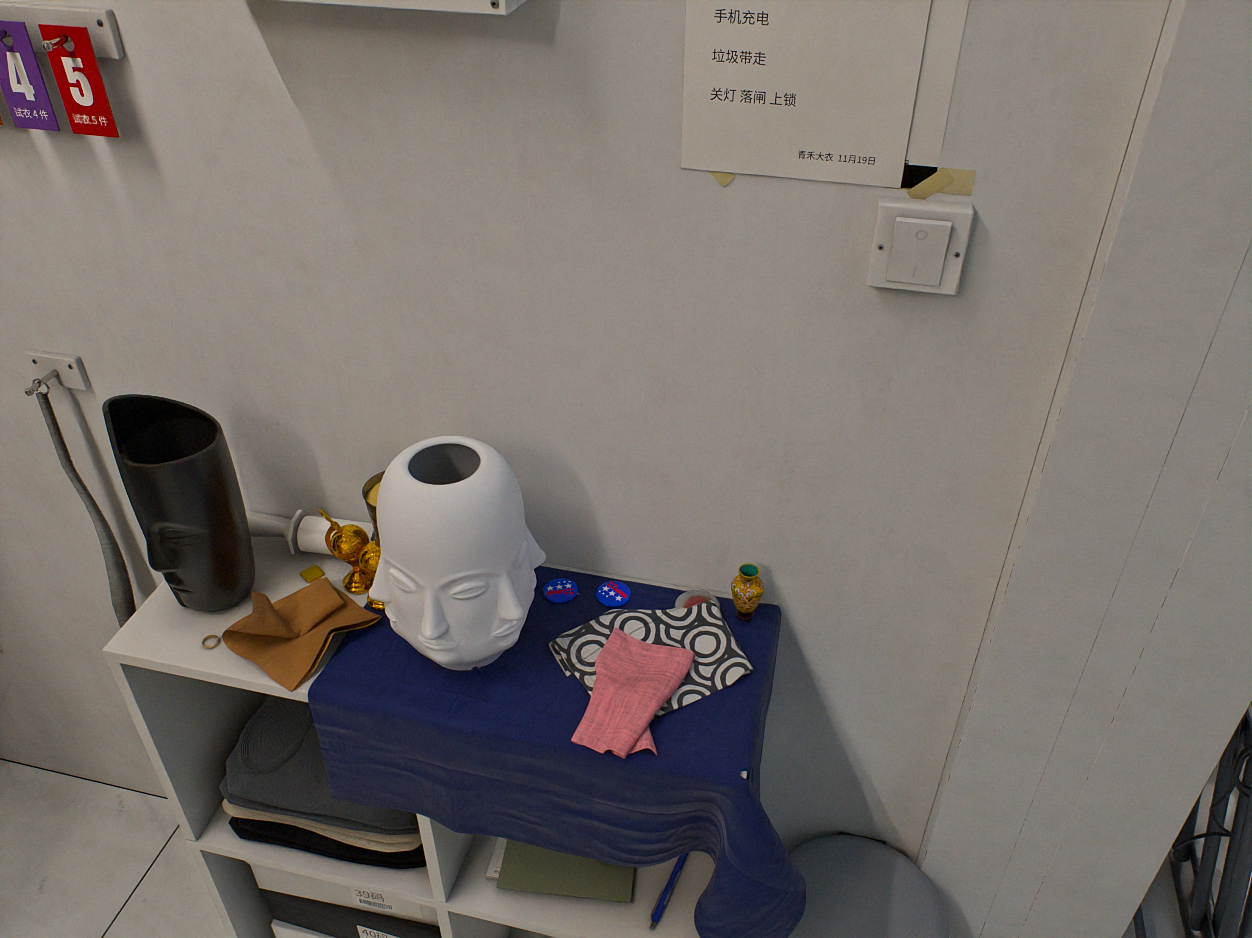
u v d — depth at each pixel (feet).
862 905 4.586
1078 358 3.168
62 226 4.017
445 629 3.619
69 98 3.532
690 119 3.156
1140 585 3.605
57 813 6.423
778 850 3.653
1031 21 2.780
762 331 3.531
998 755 4.267
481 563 3.512
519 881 4.574
